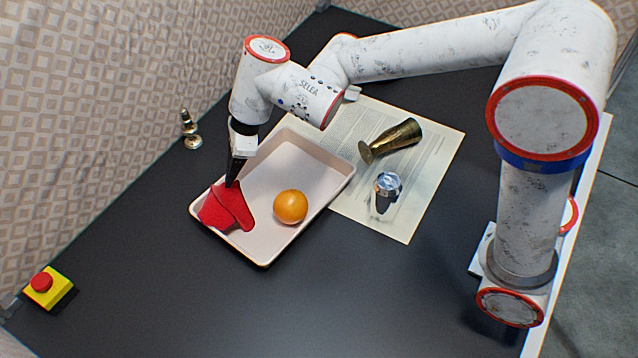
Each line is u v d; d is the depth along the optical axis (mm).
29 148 874
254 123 849
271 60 761
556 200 608
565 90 458
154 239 1075
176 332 945
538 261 710
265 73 774
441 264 1037
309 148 1212
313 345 930
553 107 478
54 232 1013
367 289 1001
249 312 971
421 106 1337
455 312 970
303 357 915
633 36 1165
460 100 1352
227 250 1058
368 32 1549
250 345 929
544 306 770
